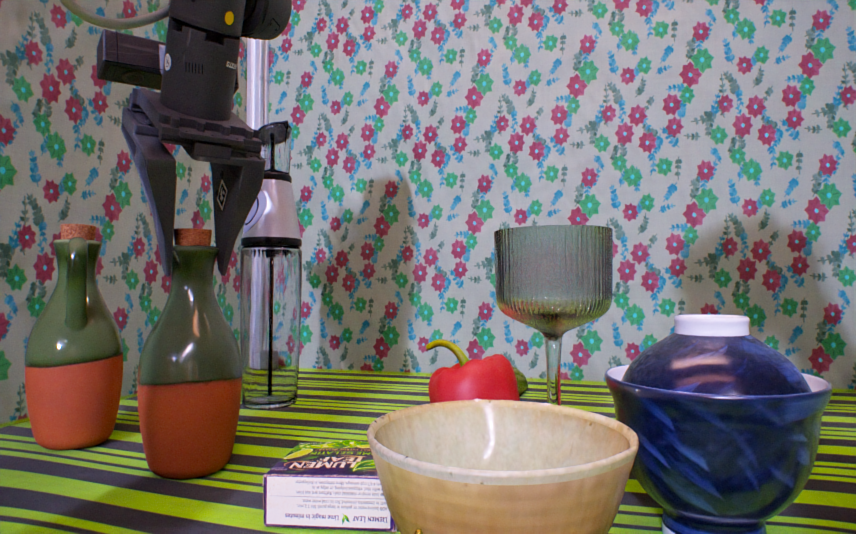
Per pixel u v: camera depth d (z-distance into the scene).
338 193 0.997
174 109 0.439
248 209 0.470
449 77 0.944
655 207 0.841
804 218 0.781
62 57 0.659
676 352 0.316
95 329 0.512
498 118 0.917
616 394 0.328
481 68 0.929
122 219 0.749
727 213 0.811
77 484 0.417
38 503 0.378
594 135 0.871
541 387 0.826
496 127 0.917
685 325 0.328
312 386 0.842
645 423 0.307
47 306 0.510
